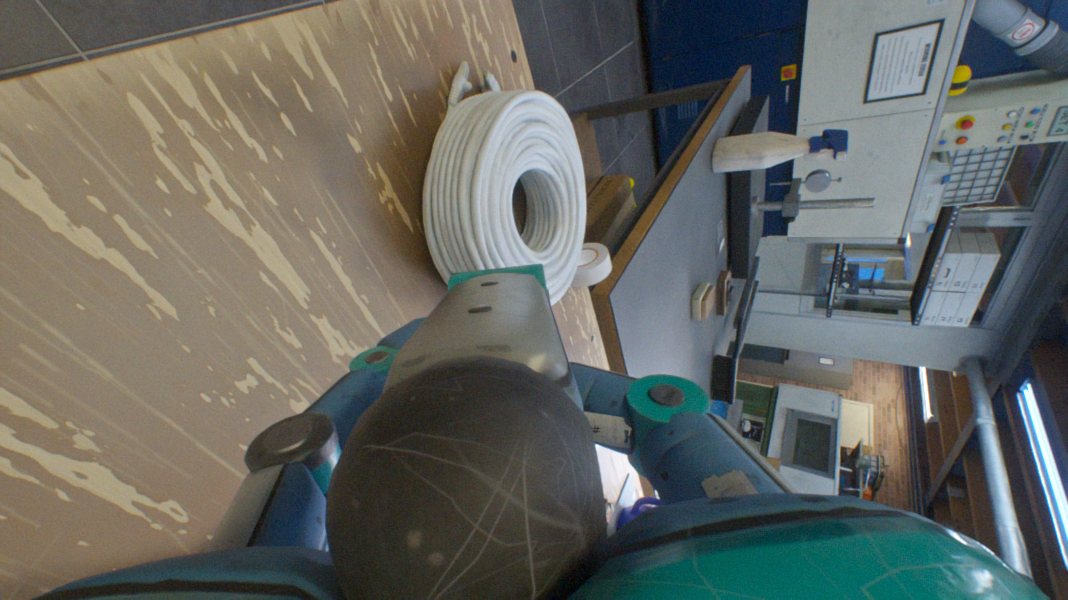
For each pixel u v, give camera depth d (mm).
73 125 151
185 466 191
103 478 168
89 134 154
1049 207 3172
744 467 57
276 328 217
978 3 1846
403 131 267
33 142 144
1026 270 3505
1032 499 3300
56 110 147
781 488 54
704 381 1183
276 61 203
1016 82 2102
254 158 200
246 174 198
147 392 177
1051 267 3416
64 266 153
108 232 161
